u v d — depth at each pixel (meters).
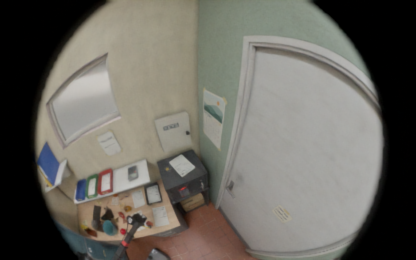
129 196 0.970
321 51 0.092
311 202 0.269
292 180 0.361
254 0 0.111
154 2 0.174
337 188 0.160
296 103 0.272
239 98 0.465
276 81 0.307
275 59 0.264
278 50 0.232
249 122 0.513
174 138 0.879
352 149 0.109
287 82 0.270
